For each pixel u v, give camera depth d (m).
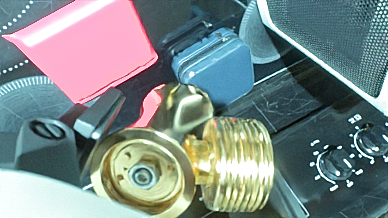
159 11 0.330
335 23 0.275
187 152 0.094
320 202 0.403
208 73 0.364
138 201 0.105
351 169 0.397
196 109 0.136
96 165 0.097
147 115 0.115
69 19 0.276
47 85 0.326
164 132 0.093
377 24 0.233
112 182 0.104
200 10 0.356
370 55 0.257
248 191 0.098
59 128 0.076
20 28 0.272
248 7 0.391
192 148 0.105
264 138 0.101
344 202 0.401
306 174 0.424
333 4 0.264
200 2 0.349
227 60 0.365
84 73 0.320
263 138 0.101
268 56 0.485
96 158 0.096
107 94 0.102
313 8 0.291
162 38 0.357
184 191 0.095
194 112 0.133
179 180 0.099
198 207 0.409
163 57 0.378
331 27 0.313
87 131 0.078
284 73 0.541
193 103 0.138
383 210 0.400
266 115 0.523
